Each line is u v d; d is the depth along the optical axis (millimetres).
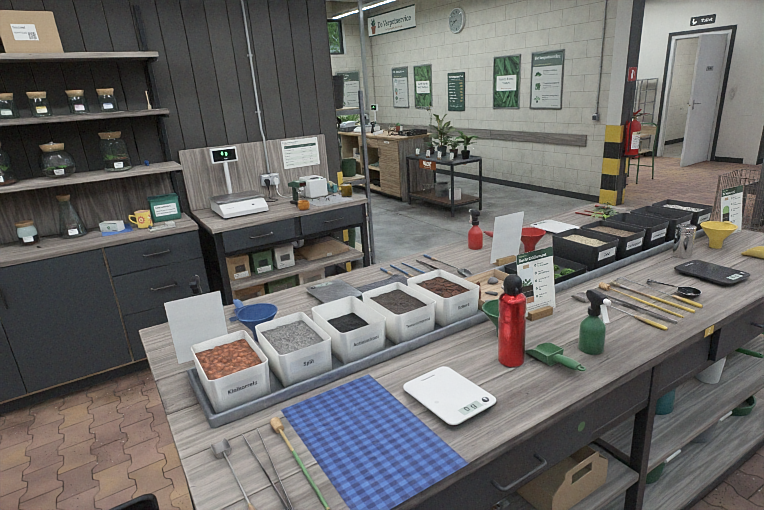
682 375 1545
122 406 2835
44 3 2785
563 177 6825
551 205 6473
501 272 1867
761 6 7549
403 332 1445
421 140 7031
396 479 982
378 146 7303
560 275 1849
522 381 1269
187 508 2109
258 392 1233
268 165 3653
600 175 6333
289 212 3241
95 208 3147
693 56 10319
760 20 7596
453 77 8226
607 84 5974
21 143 2884
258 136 3604
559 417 1158
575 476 1547
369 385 1292
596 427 1335
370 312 1481
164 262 3038
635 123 5798
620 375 1269
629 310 1602
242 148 3539
